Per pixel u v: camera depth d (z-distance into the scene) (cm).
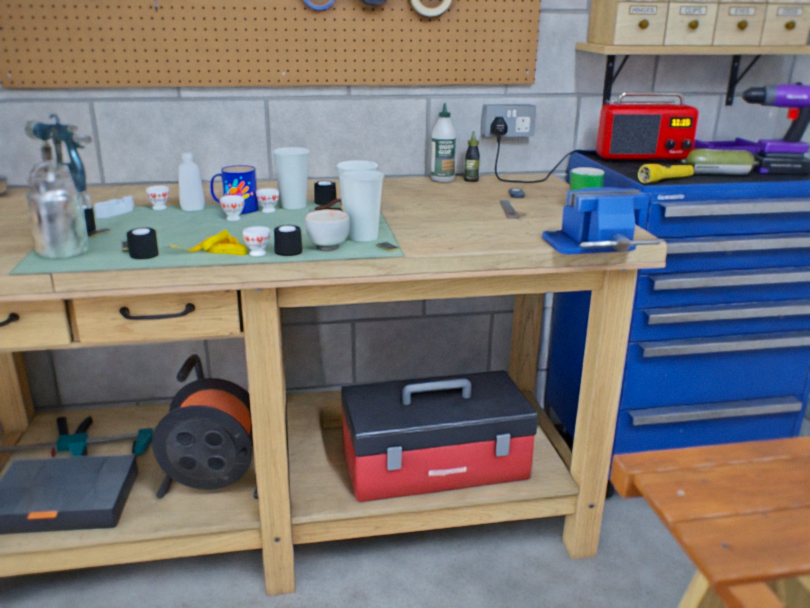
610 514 208.2
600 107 210.8
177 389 222.1
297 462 191.7
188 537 169.3
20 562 164.0
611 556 192.3
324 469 189.0
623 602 177.5
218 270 137.3
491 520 183.2
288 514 169.6
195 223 161.9
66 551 165.0
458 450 176.7
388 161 206.1
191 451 170.2
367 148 203.6
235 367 222.6
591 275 161.0
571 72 205.3
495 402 182.7
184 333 147.8
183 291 137.6
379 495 176.5
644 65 208.2
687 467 101.1
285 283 140.5
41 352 210.1
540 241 152.6
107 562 168.1
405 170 207.9
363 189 145.3
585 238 145.6
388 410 178.6
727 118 219.0
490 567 188.1
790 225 181.0
